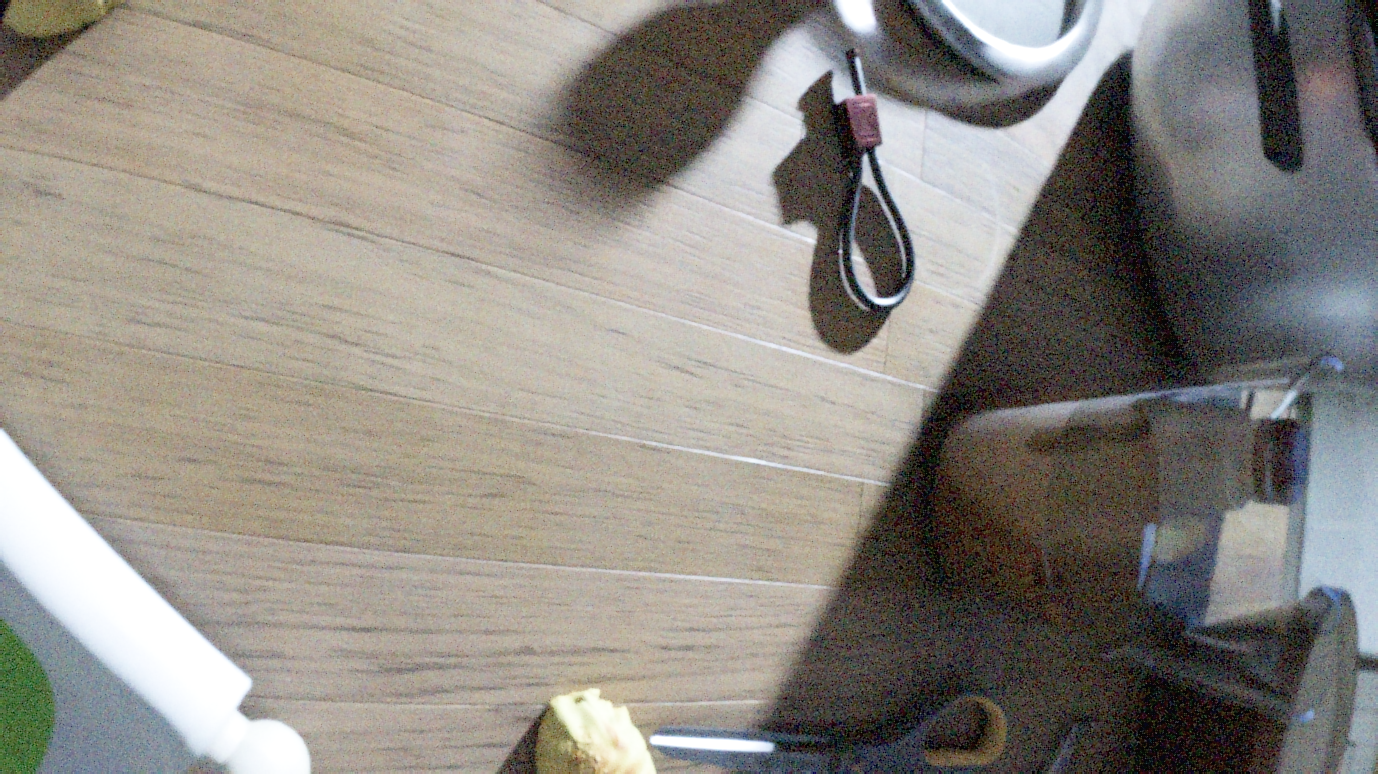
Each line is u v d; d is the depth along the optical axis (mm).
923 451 308
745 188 262
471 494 213
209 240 178
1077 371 367
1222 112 318
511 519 219
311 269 191
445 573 210
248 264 183
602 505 234
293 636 189
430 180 207
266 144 185
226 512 181
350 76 195
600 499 234
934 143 312
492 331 216
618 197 237
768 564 267
